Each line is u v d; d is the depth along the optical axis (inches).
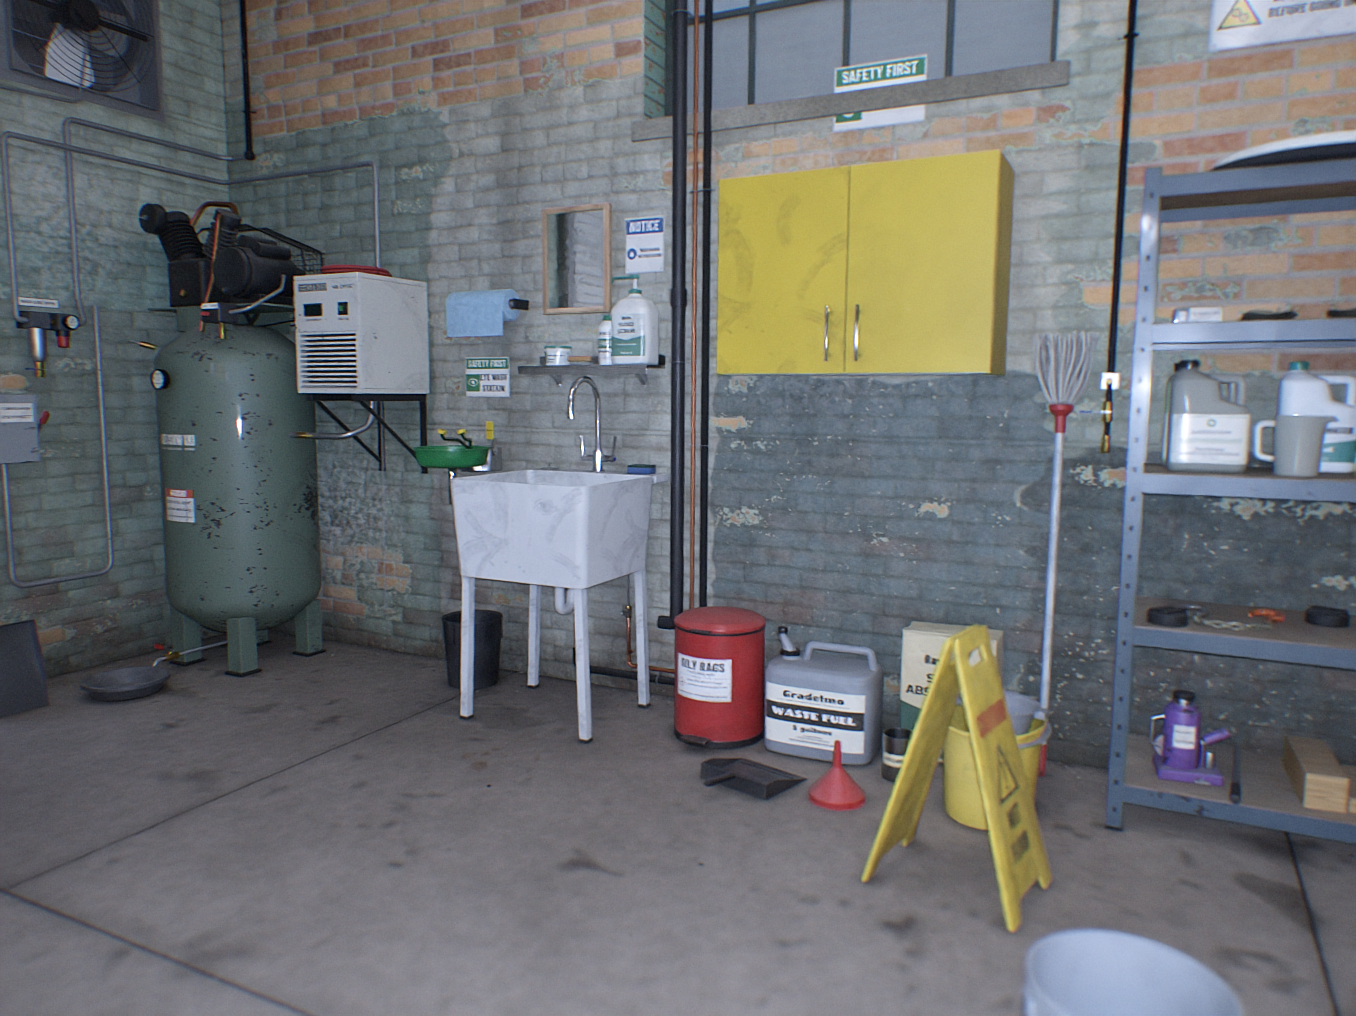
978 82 116.45
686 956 78.51
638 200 139.69
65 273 152.21
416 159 157.26
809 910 85.60
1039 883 90.61
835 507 130.72
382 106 159.44
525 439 152.96
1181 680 113.51
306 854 95.47
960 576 124.03
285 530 156.37
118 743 125.26
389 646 170.58
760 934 81.76
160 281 166.44
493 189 151.18
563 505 122.45
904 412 125.33
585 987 74.37
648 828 101.49
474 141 151.72
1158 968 61.85
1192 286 109.15
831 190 114.65
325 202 167.18
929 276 110.47
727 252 121.43
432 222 157.09
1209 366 109.17
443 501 161.73
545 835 99.77
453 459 143.13
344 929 82.23
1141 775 103.44
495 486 126.92
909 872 92.50
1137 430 97.09
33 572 150.38
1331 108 101.76
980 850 97.07
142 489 165.80
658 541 143.73
